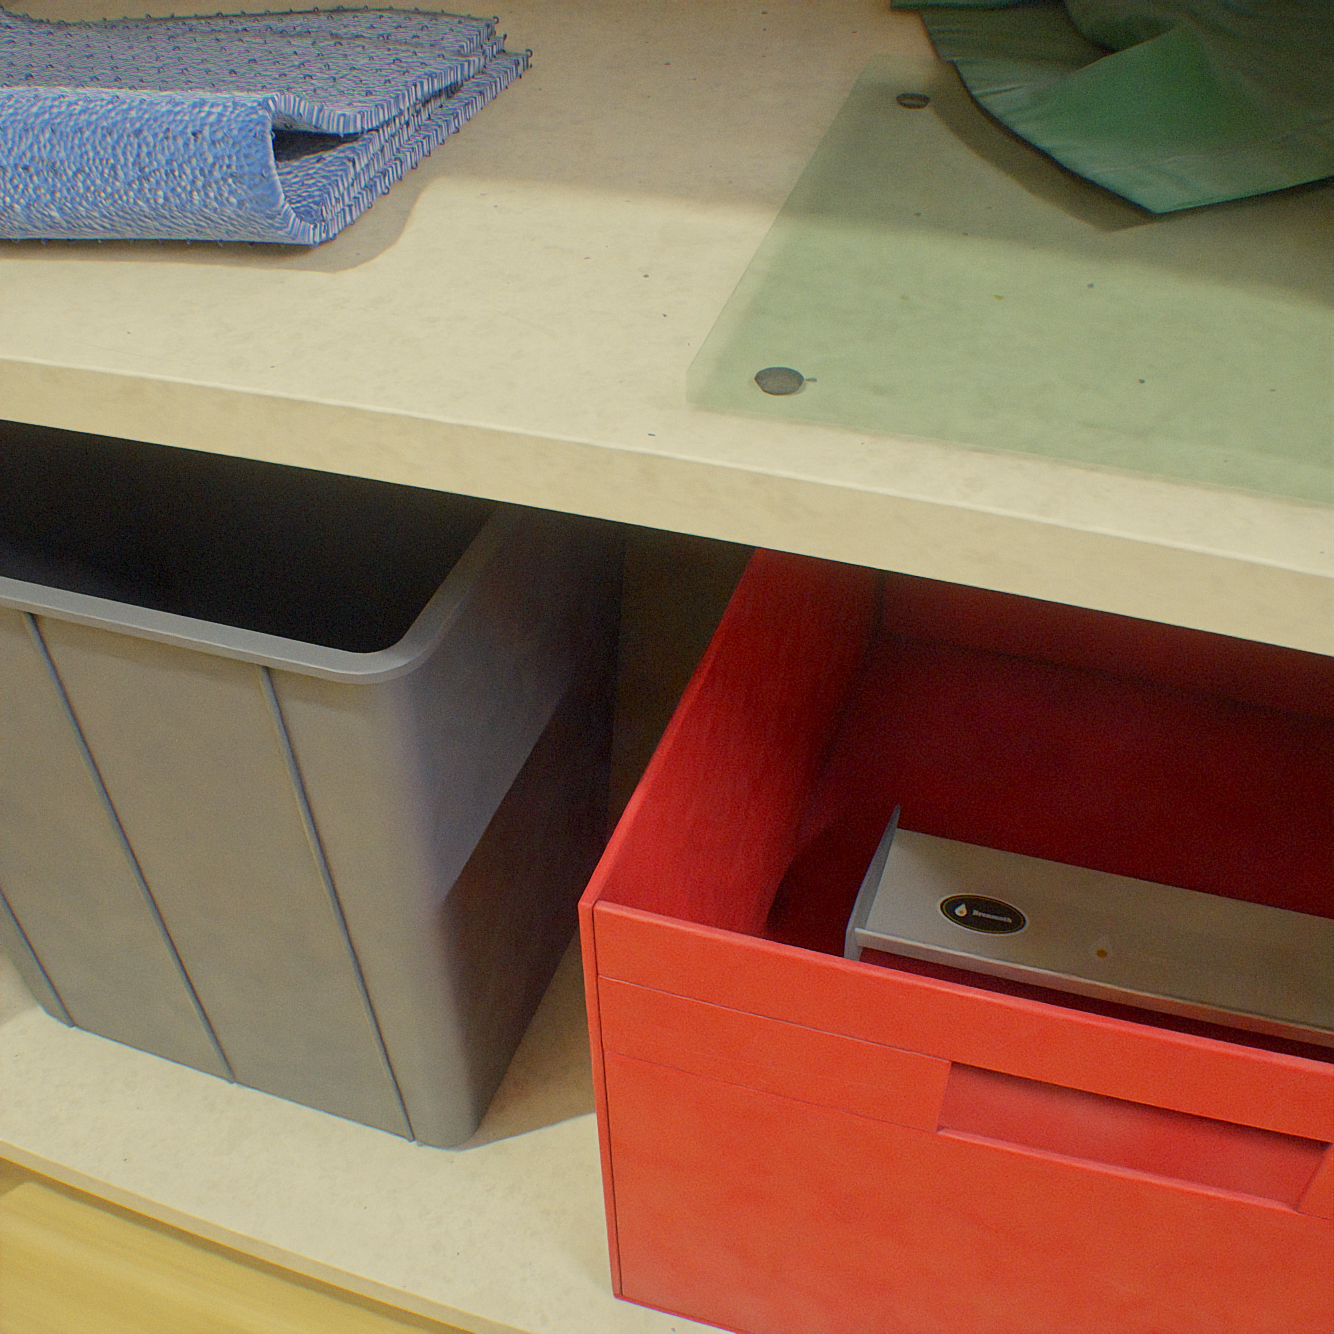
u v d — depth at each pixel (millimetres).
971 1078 607
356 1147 595
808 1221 465
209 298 348
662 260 354
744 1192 465
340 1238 564
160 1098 612
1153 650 771
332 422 313
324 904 490
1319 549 265
